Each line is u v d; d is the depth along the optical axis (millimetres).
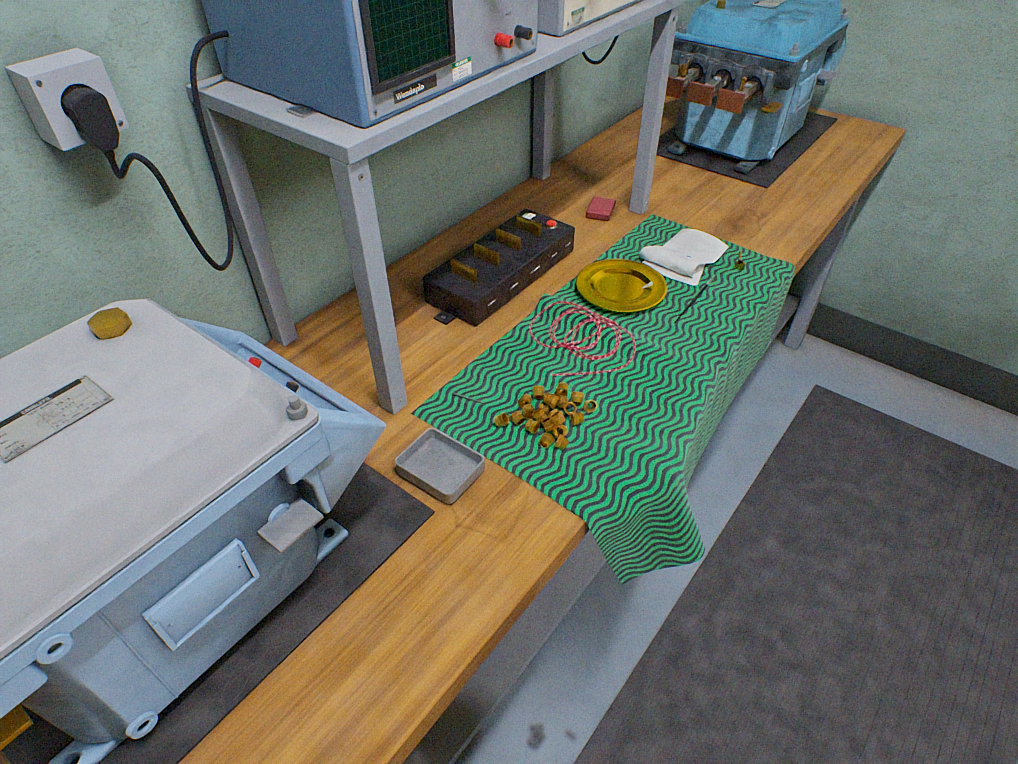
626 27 1015
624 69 1653
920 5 1552
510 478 887
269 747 650
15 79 671
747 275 1221
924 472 1789
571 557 1433
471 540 818
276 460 599
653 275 1199
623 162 1559
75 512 487
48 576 480
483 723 1215
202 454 550
